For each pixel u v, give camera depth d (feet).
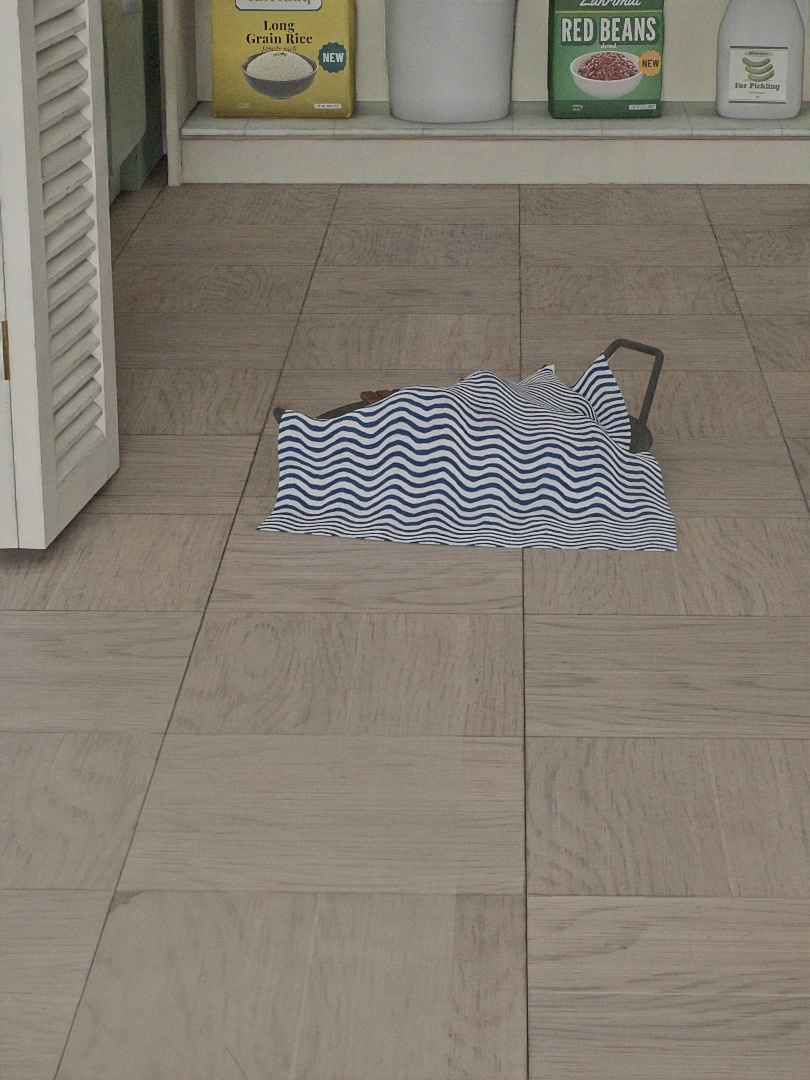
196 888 6.584
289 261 13.321
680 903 6.491
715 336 11.825
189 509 9.486
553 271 13.074
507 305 12.405
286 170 15.245
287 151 15.211
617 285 12.780
